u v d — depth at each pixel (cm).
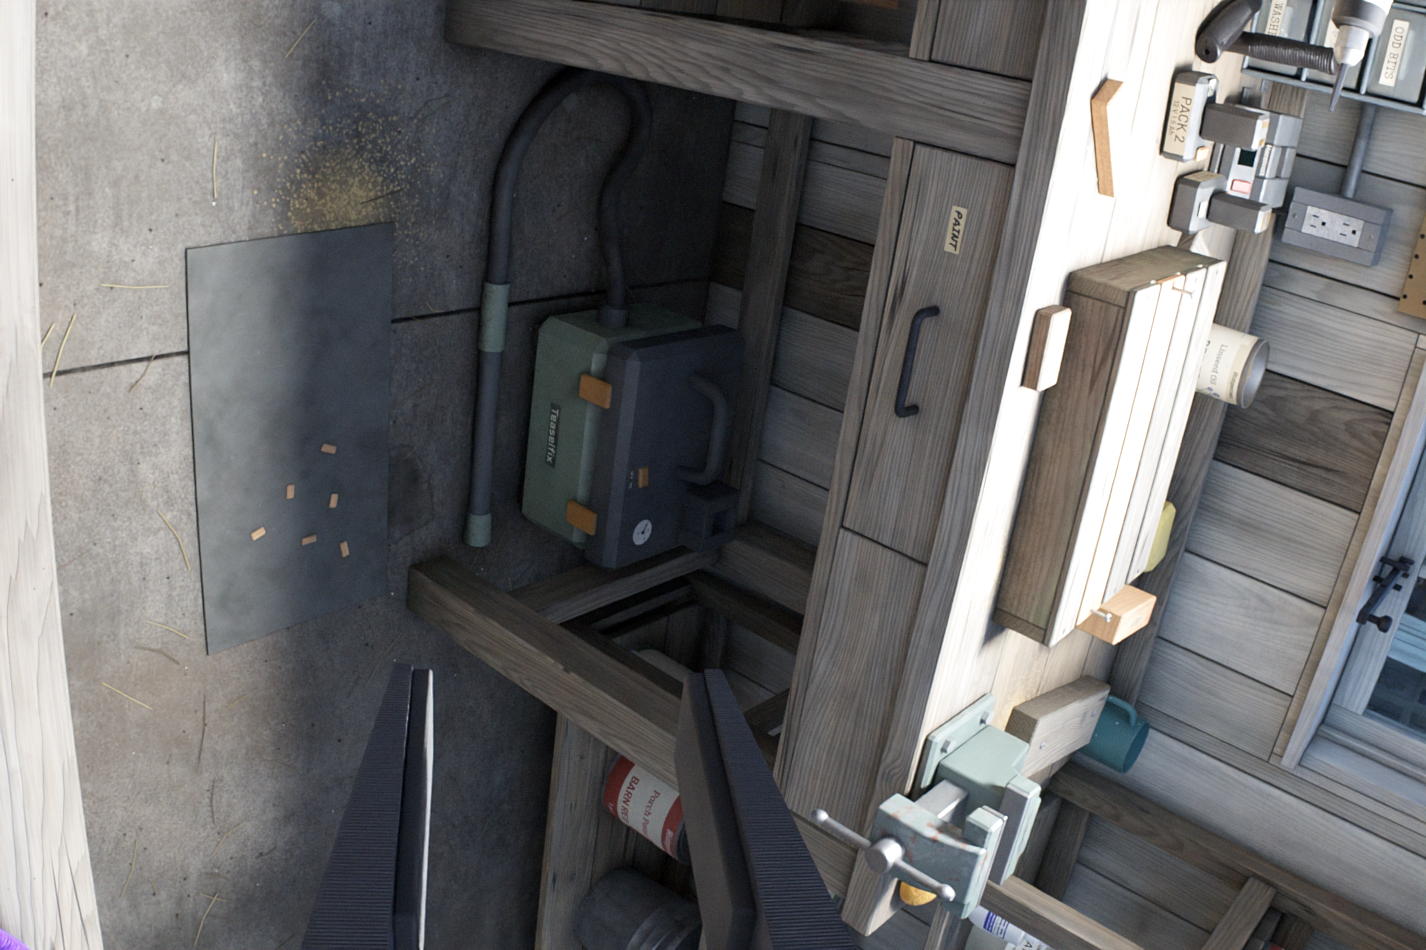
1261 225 123.7
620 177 183.6
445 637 194.1
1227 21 117.9
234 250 141.9
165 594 151.0
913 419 119.4
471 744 208.1
